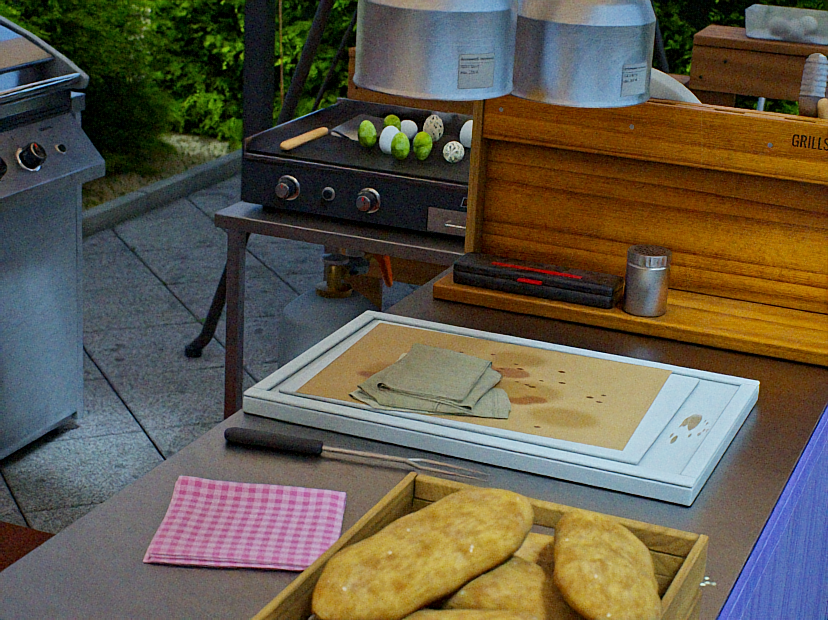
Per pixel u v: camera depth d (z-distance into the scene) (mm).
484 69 1880
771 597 2055
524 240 2828
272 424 2178
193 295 5509
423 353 2302
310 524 1889
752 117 2592
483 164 2800
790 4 6635
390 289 5684
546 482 2049
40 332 4112
